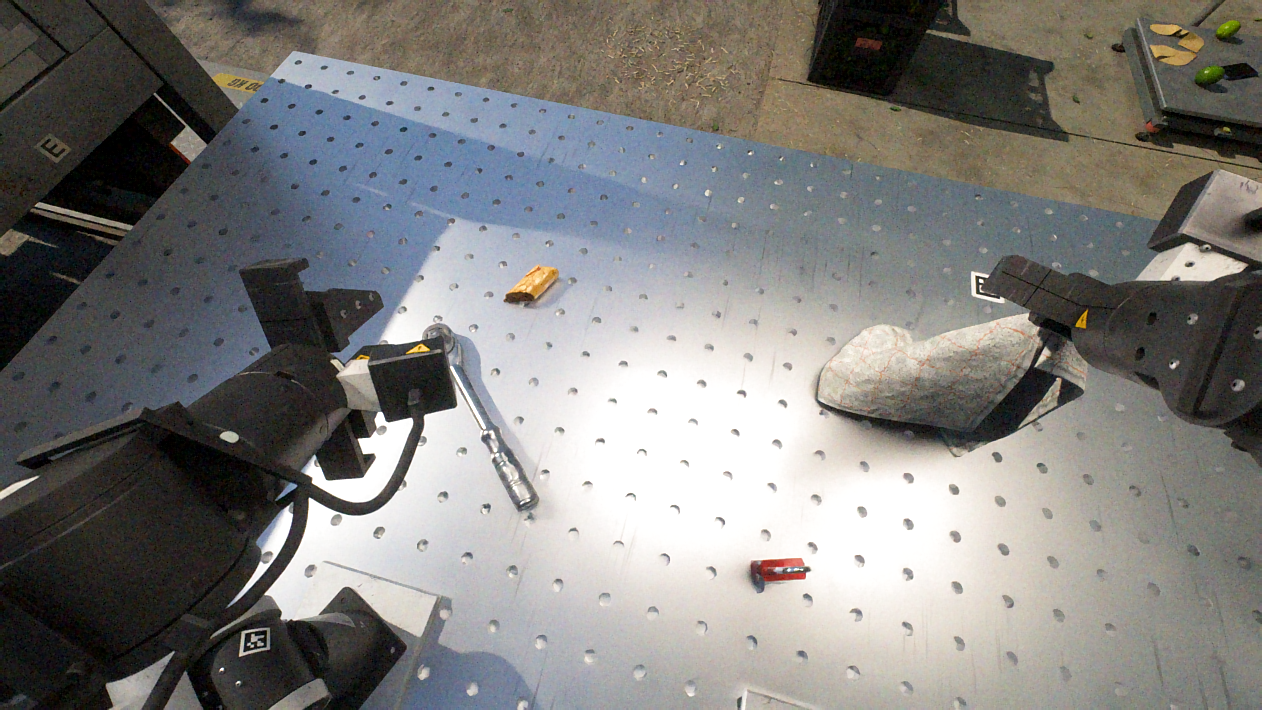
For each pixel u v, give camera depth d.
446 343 0.573
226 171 0.714
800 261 0.661
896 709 0.444
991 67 2.116
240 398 0.224
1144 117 1.922
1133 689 0.454
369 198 0.697
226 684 0.310
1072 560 0.502
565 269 0.649
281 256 0.650
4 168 0.653
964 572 0.495
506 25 2.183
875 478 0.535
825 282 0.647
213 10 2.196
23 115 0.659
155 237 0.660
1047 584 0.491
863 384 0.517
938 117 1.970
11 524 0.140
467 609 0.473
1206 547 0.510
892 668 0.458
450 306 0.621
